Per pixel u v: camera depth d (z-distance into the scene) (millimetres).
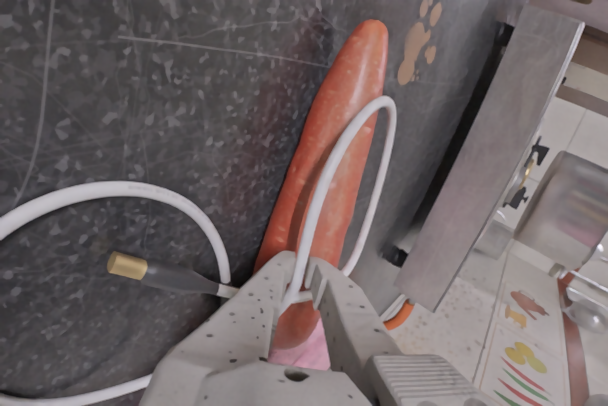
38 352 92
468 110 405
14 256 75
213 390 56
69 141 75
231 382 56
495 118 346
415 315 680
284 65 120
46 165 73
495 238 1024
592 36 2386
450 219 390
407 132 261
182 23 83
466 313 746
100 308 105
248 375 56
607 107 983
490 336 687
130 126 86
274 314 92
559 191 400
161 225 110
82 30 66
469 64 314
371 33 124
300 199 136
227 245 145
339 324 93
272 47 111
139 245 107
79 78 70
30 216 71
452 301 778
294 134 145
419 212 458
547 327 795
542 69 311
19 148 66
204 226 121
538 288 1013
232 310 86
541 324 800
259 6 99
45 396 101
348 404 52
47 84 65
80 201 84
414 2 172
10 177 67
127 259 97
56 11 60
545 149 674
